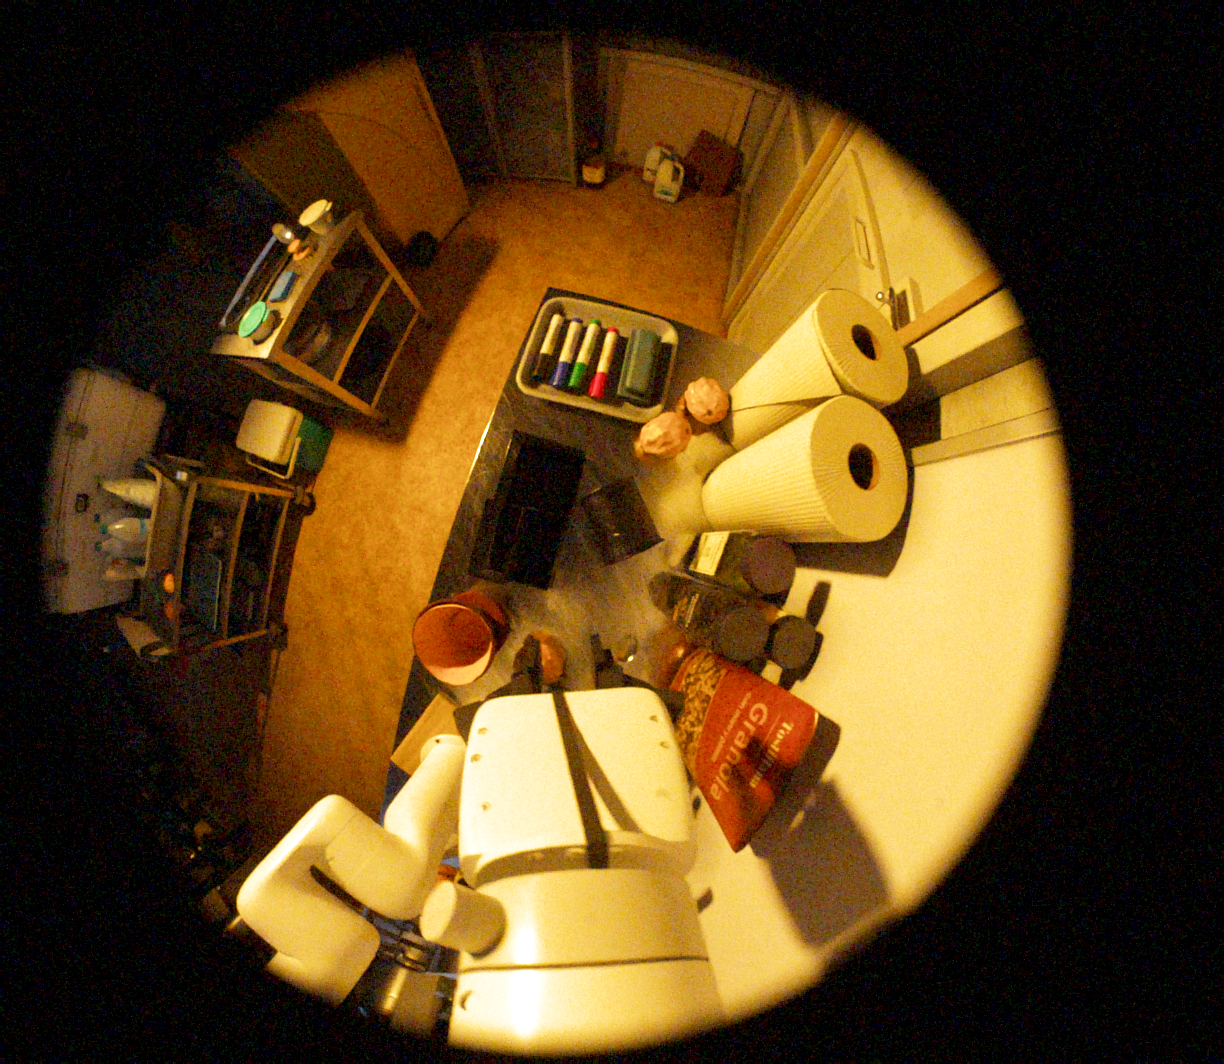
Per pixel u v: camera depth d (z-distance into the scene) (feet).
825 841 0.576
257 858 5.036
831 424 0.762
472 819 0.329
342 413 4.977
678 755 0.410
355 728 4.885
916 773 0.434
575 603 1.718
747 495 1.171
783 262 2.723
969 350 0.514
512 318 4.779
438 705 1.730
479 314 4.823
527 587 1.737
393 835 0.969
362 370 4.359
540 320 1.683
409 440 4.863
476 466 1.767
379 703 4.849
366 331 4.375
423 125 2.668
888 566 0.804
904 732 0.530
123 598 2.617
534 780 0.380
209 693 5.243
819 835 0.609
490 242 4.847
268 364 5.183
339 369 3.451
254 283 2.410
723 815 0.882
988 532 0.442
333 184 2.826
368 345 4.363
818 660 1.011
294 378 3.485
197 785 5.148
